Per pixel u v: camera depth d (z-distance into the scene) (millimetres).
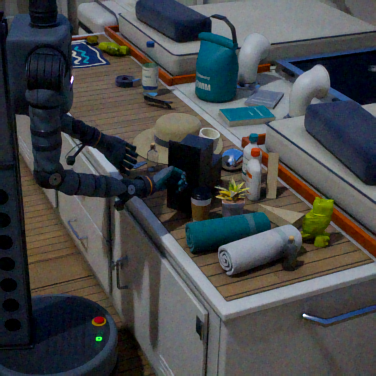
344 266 2162
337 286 2105
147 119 3052
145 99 3161
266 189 2499
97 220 2876
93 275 3138
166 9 3674
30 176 3895
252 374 2136
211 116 3103
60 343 2422
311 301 2107
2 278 2274
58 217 3542
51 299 2624
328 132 2509
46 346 2406
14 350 2388
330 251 2229
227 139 2902
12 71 1930
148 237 2410
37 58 1832
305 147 2580
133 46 3869
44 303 2603
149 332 2542
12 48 1901
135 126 2988
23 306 2329
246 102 3208
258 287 2062
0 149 2090
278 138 2701
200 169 2329
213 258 2181
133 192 2150
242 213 2349
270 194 2499
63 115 2421
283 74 3528
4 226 2191
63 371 2310
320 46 3724
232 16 3962
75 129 2439
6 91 2026
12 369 2312
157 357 2513
